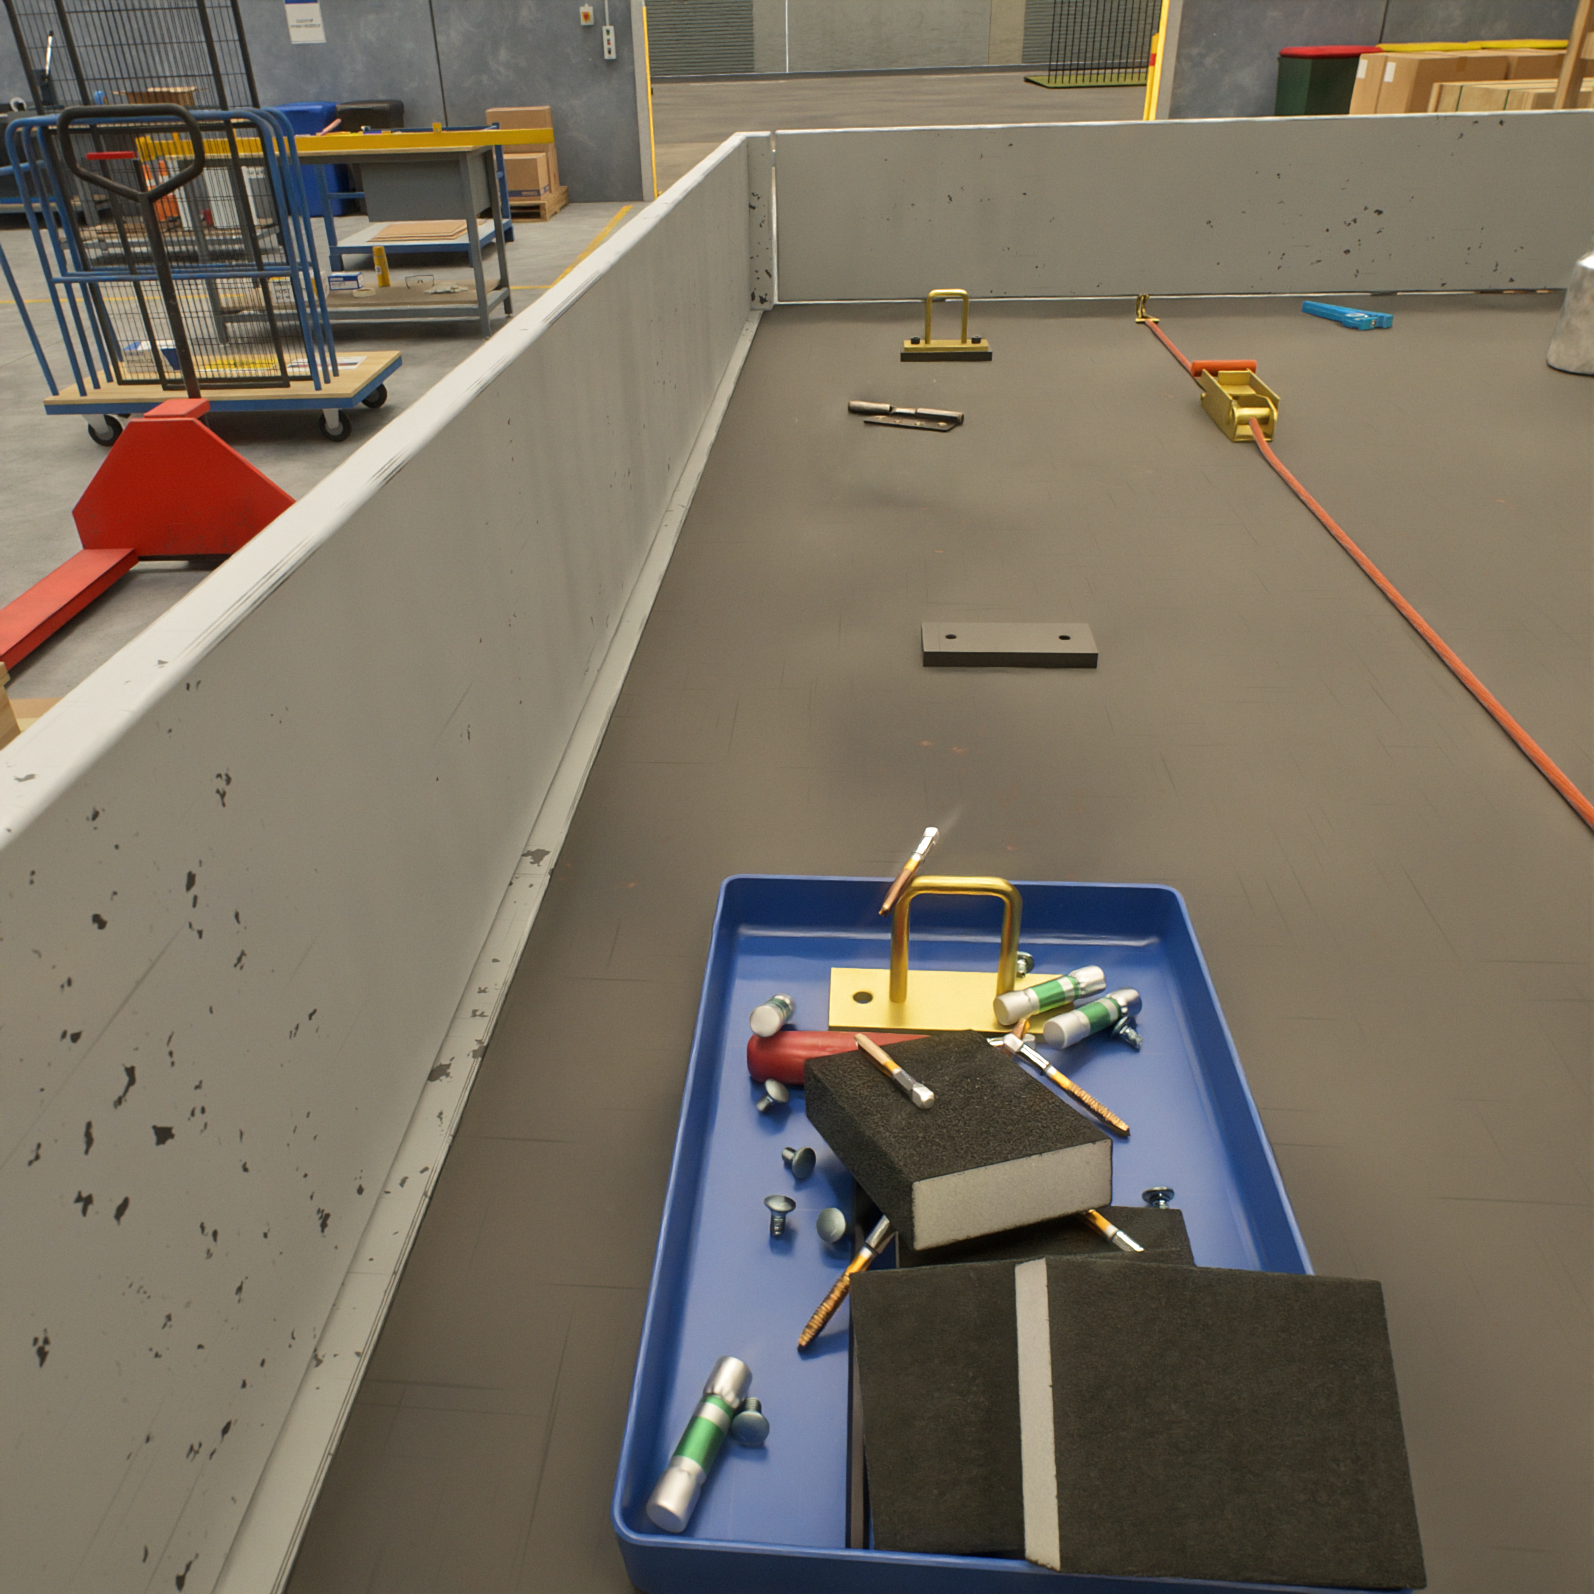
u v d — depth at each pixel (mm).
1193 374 1440
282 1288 412
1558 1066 545
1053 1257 351
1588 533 1078
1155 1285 352
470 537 594
